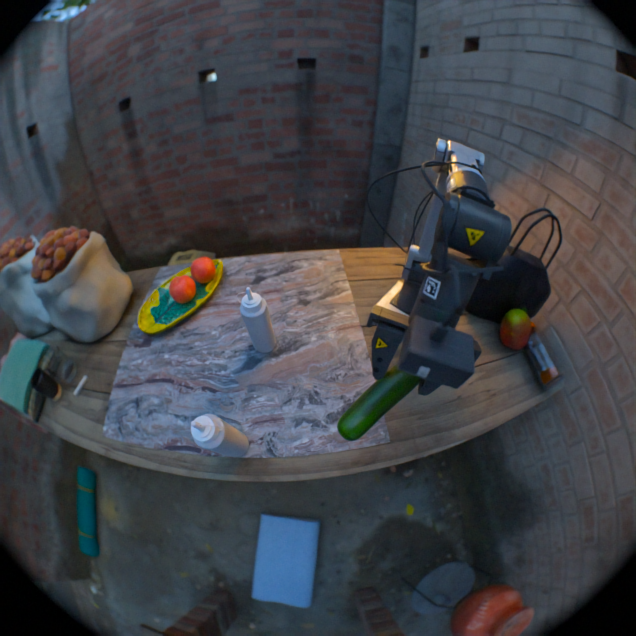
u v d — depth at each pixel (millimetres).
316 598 513
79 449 824
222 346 542
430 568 599
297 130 1362
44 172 613
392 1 540
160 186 1457
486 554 486
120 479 844
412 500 950
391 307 624
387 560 689
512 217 671
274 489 1016
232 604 403
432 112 973
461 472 953
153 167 1320
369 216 1912
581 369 390
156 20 417
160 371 478
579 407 366
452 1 314
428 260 499
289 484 1043
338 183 1724
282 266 751
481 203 184
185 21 522
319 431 416
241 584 543
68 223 1000
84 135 857
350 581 603
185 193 1562
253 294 435
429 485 1003
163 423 392
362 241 2111
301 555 687
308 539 755
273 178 1626
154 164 1305
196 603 349
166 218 1686
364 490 1020
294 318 608
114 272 537
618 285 260
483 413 421
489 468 742
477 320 613
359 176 1693
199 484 973
